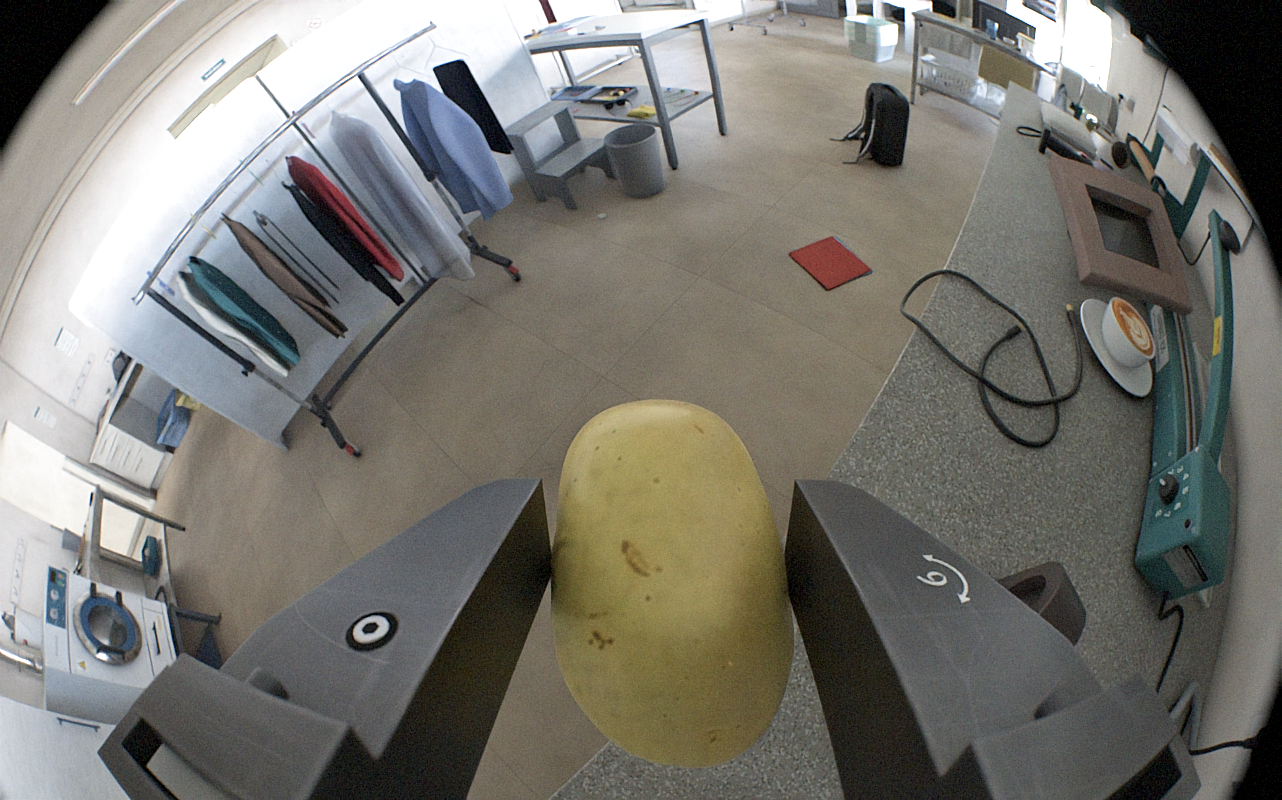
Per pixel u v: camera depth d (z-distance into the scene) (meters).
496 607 0.071
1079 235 0.271
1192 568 0.123
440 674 0.050
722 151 1.960
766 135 1.951
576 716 1.181
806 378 1.366
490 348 1.787
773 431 1.334
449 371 1.808
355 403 1.937
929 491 0.325
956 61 1.431
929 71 1.627
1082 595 0.238
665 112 1.640
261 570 1.763
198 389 1.399
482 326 1.856
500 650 0.071
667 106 1.790
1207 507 0.109
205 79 1.254
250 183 1.081
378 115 1.307
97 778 0.422
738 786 0.286
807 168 1.761
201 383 1.400
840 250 1.512
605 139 1.710
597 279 1.773
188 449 2.599
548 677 1.245
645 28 1.218
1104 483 0.257
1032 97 0.503
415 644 0.051
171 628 1.388
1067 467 0.281
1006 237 0.383
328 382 2.089
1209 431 0.119
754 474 0.094
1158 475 0.202
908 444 0.345
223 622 1.746
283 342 1.317
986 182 0.424
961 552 0.299
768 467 1.299
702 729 0.075
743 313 1.521
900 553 0.063
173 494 2.471
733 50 2.704
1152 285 0.201
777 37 2.769
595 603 0.083
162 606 1.388
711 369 1.470
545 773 1.134
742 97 2.211
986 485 0.309
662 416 0.093
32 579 0.776
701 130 2.101
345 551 1.628
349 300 1.839
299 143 1.133
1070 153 0.347
